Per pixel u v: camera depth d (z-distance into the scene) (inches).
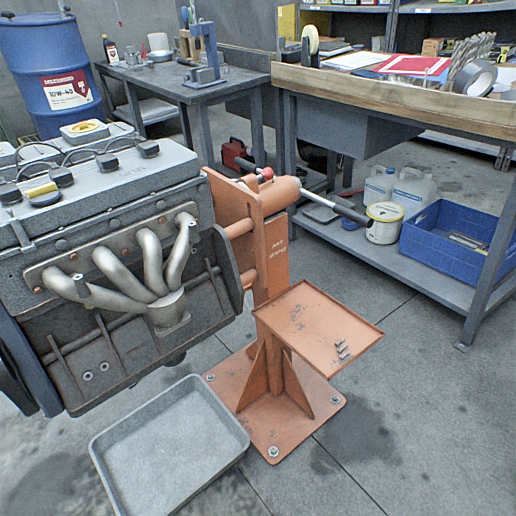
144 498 52.03
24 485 55.07
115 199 30.48
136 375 36.90
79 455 57.27
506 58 104.63
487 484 50.97
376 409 59.14
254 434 56.97
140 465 55.30
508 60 105.55
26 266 28.54
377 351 67.25
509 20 115.69
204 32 68.19
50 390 32.27
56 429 60.72
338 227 84.84
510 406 58.43
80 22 145.14
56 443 59.00
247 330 72.98
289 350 57.96
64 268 29.84
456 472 51.99
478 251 68.04
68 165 37.72
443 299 66.27
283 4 70.71
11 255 27.35
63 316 32.44
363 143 67.91
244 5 75.52
